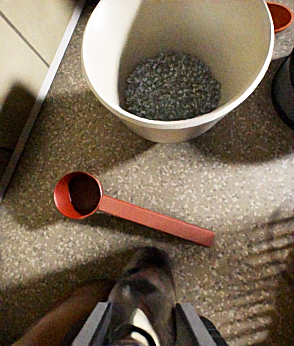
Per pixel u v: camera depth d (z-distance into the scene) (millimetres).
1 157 161
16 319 153
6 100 150
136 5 109
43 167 171
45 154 173
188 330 57
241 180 147
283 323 129
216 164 152
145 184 157
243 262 138
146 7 112
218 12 106
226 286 137
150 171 158
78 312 105
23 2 139
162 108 143
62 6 172
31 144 177
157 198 154
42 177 170
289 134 148
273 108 153
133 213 138
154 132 93
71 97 179
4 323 154
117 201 138
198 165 153
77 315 102
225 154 152
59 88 182
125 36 120
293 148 146
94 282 142
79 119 174
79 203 157
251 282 136
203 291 139
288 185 142
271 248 137
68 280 153
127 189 158
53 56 180
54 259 157
